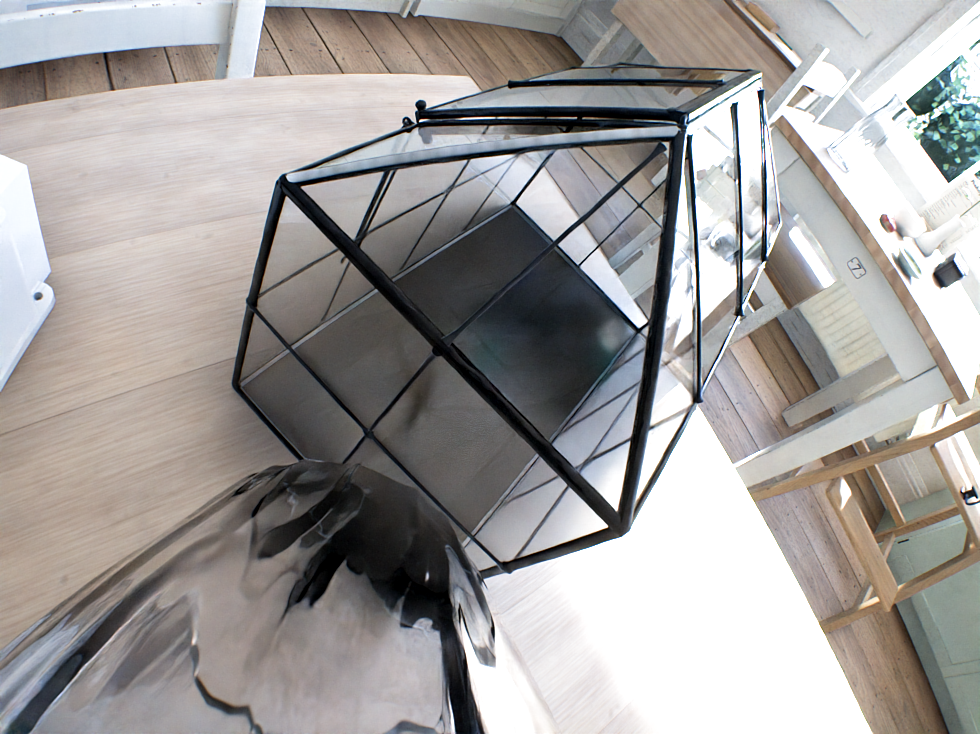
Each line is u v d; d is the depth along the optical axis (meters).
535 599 0.278
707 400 1.647
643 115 0.141
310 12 1.657
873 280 0.978
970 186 1.120
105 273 0.246
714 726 0.288
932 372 0.919
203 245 0.280
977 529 1.050
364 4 1.775
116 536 0.201
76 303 0.232
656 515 0.342
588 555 0.305
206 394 0.247
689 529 0.350
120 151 0.278
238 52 0.481
